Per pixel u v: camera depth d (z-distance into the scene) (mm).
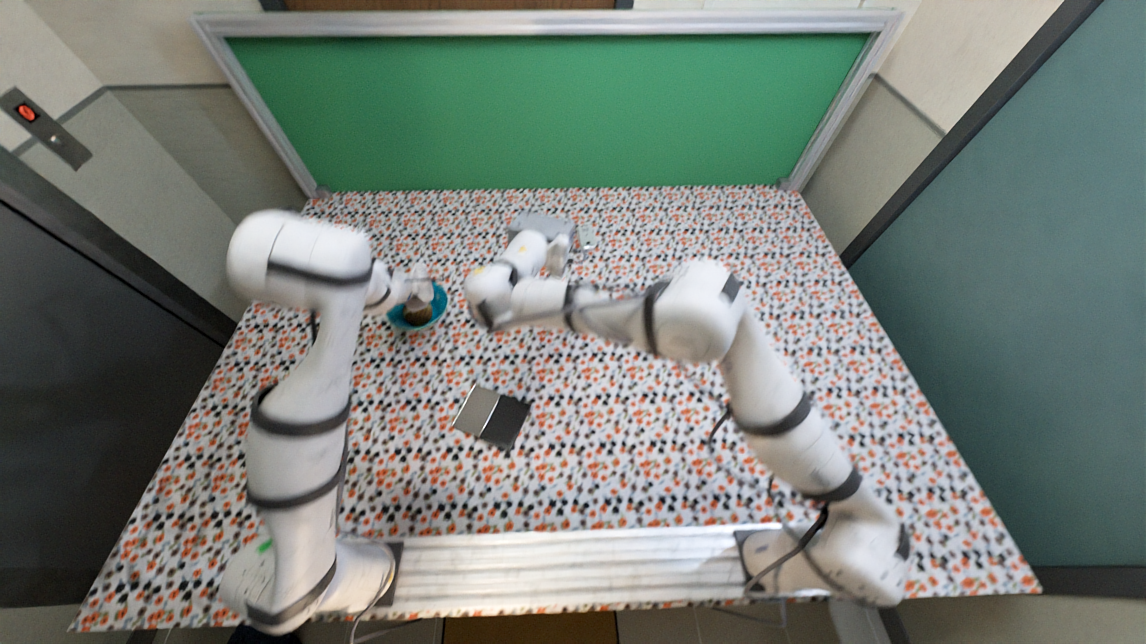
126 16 1035
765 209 1402
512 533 763
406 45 1056
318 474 416
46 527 1037
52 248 1087
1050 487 850
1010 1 882
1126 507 737
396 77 1123
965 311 1013
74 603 1060
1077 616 804
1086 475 791
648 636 1263
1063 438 825
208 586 744
